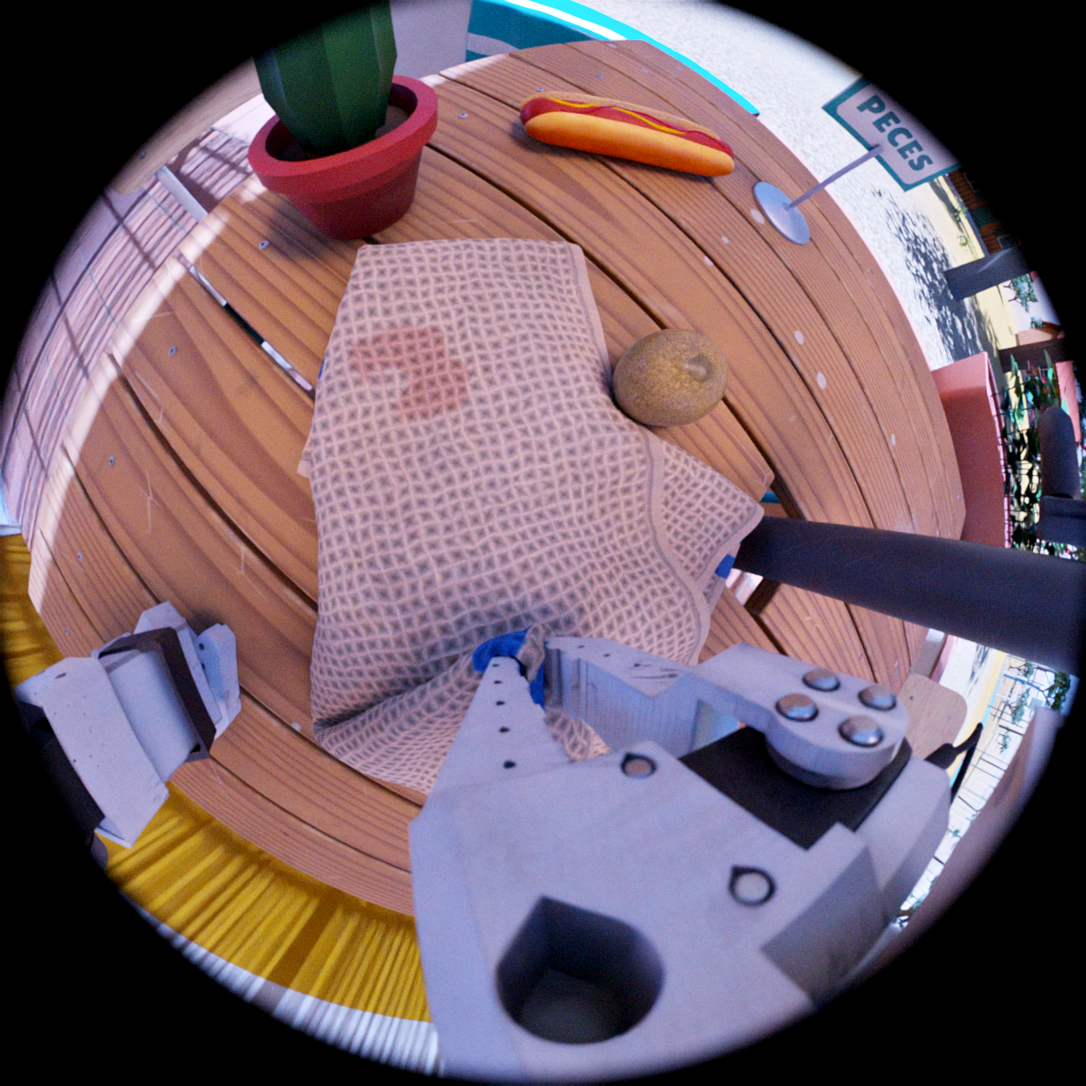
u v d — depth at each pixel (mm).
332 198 85
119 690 51
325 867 149
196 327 107
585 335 145
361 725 114
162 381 105
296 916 539
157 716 65
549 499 143
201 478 119
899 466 228
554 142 124
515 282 131
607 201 146
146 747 54
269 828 139
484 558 123
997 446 288
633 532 155
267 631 134
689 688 52
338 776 147
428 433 129
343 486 117
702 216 159
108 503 101
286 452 129
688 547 170
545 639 103
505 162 131
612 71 129
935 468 256
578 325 144
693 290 162
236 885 483
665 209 154
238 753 132
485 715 61
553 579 127
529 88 122
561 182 139
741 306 170
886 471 221
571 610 125
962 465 397
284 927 467
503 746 51
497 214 135
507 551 127
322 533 120
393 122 75
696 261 161
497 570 123
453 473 131
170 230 494
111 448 99
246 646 132
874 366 208
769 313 176
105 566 103
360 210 100
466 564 121
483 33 224
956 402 337
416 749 119
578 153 138
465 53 286
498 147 128
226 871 500
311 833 146
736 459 178
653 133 116
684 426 168
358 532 117
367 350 114
